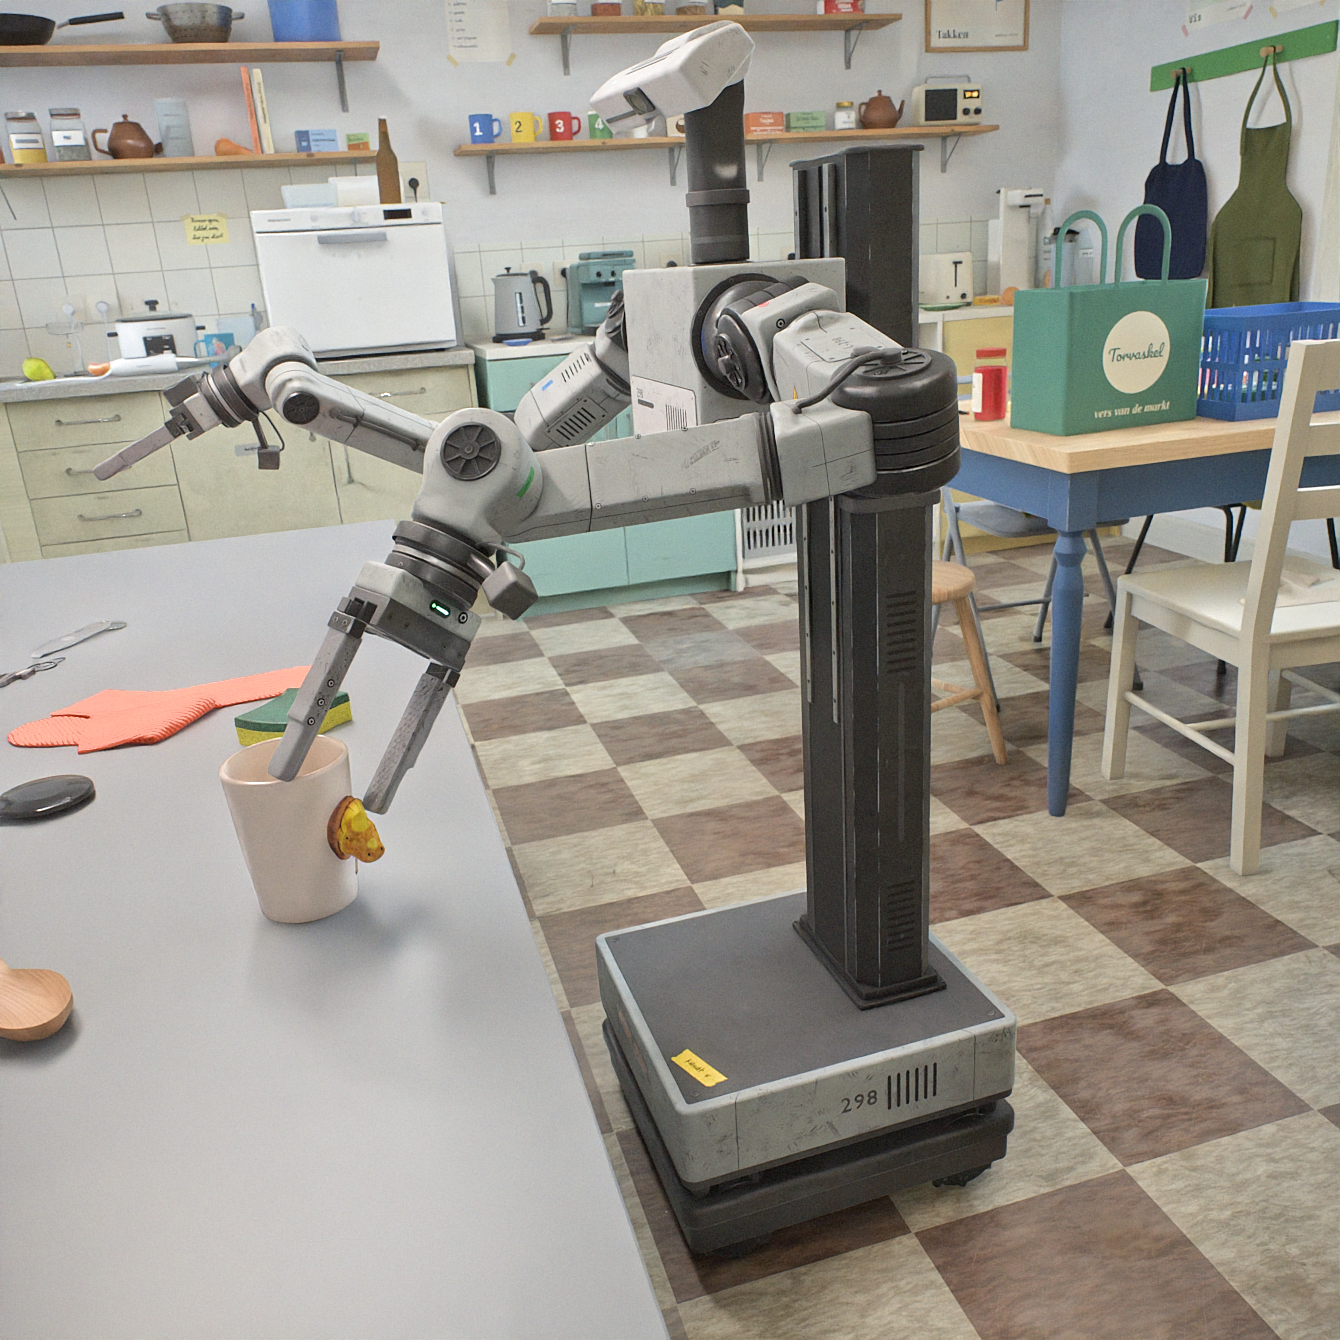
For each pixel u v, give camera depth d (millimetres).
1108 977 1875
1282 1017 1754
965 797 2512
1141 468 2210
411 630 748
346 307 3541
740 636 3668
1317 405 2346
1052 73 4538
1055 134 4617
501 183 4078
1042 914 2061
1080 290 2185
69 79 3625
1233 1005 1788
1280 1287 1311
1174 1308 1294
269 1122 585
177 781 999
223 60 3684
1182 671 3142
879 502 1244
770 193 4360
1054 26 4484
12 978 696
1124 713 2494
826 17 4036
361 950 730
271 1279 492
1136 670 3038
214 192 3824
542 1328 462
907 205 1171
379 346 3648
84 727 1126
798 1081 1323
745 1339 1290
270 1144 570
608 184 4183
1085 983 1864
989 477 2449
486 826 882
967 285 4299
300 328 3521
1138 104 4155
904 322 1208
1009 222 4438
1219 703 2918
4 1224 531
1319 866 2156
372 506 3762
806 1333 1293
